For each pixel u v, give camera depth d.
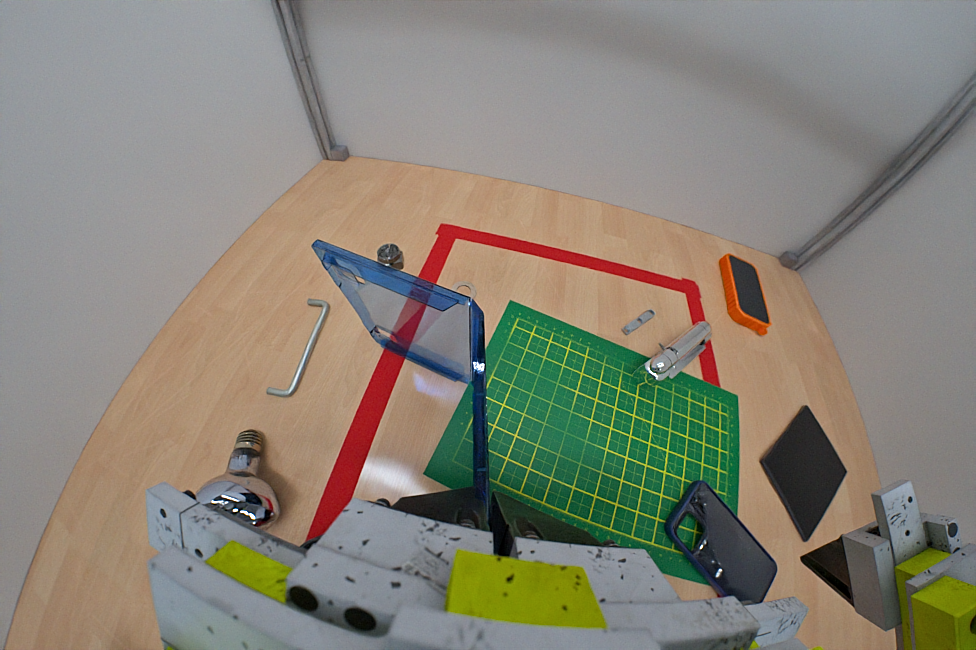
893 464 0.223
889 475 0.224
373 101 0.455
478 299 0.370
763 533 0.217
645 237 0.482
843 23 0.179
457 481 0.244
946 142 0.181
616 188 0.500
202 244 0.340
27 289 0.133
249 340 0.306
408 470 0.248
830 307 0.398
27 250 0.129
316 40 0.369
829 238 0.397
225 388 0.269
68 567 0.119
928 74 0.154
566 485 0.248
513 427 0.278
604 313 0.374
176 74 0.225
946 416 0.170
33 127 0.108
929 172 0.215
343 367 0.301
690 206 0.483
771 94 0.288
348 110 0.476
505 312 0.358
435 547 0.057
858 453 0.262
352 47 0.377
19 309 0.127
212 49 0.254
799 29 0.212
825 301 0.411
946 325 0.191
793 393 0.319
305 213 0.447
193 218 0.315
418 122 0.478
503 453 0.262
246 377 0.279
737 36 0.252
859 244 0.348
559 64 0.353
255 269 0.369
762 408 0.304
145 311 0.271
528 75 0.376
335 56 0.391
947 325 0.190
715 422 0.290
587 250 0.444
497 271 0.401
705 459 0.264
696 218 0.499
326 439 0.255
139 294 0.259
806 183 0.364
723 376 0.330
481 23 0.327
